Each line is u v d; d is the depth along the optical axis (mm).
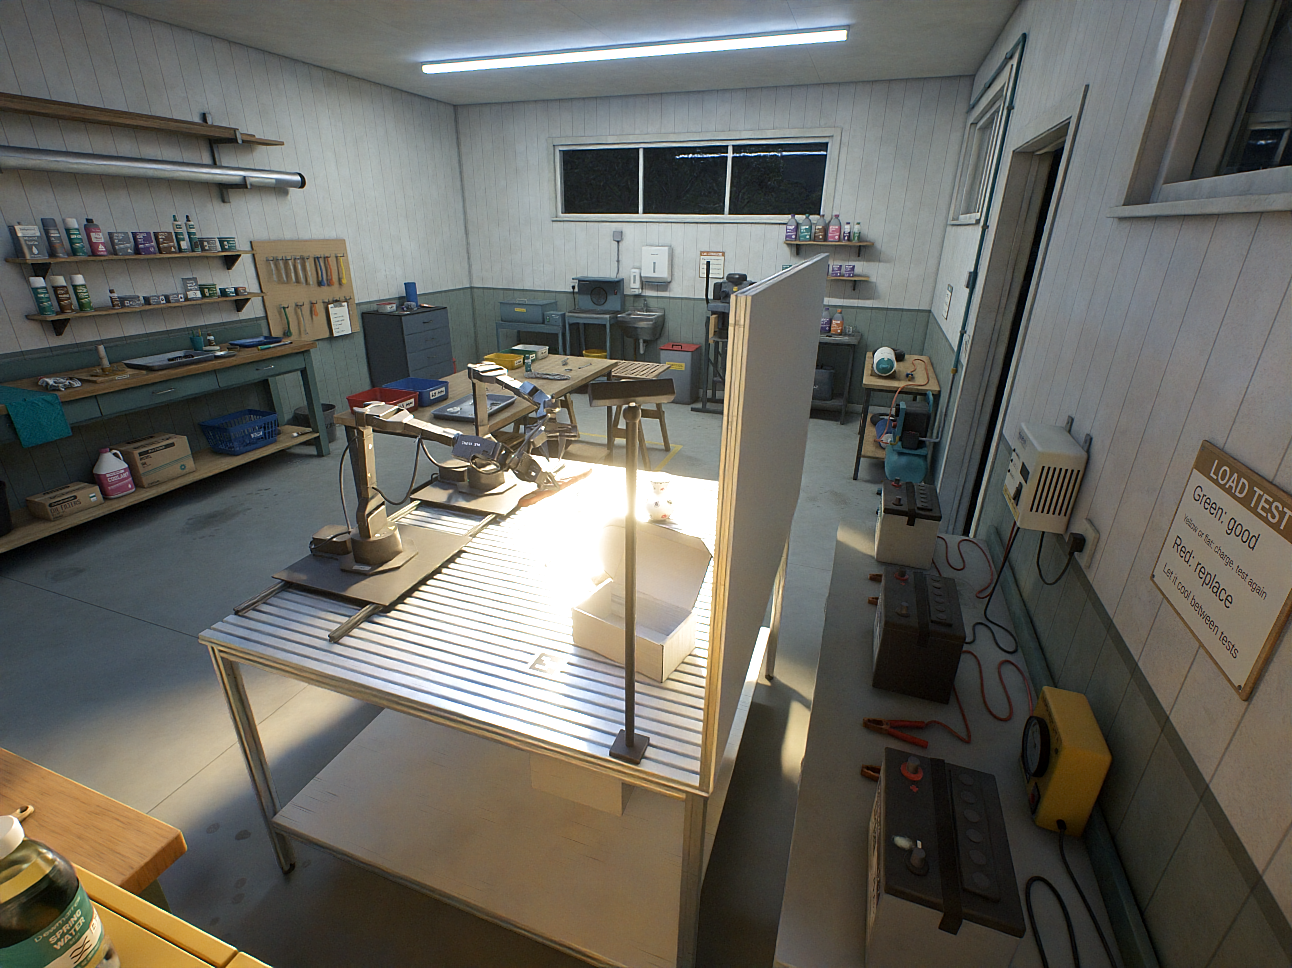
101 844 942
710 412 6157
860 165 5453
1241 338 916
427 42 4253
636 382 881
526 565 1773
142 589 3124
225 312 4524
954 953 844
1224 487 890
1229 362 937
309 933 1627
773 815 1968
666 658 1305
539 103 6219
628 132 6024
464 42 4242
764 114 5568
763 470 1105
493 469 2165
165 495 4187
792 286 1129
